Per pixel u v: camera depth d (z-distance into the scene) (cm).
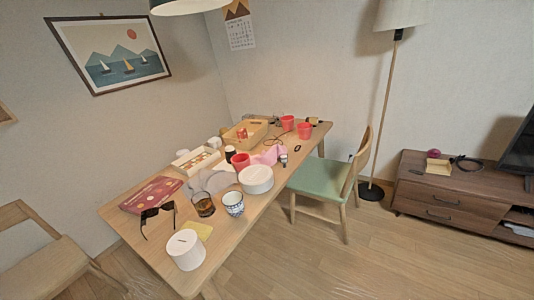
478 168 120.4
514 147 100.9
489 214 107.4
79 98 127.4
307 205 171.3
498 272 108.2
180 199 98.1
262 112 211.8
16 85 106.0
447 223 123.1
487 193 104.2
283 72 173.2
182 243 63.6
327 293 112.6
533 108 90.4
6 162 108.4
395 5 94.0
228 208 77.4
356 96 150.4
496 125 116.1
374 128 155.8
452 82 116.6
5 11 98.7
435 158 134.6
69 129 126.5
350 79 146.4
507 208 101.3
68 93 122.8
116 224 90.1
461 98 118.2
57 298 135.6
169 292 127.1
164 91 171.0
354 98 152.0
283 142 132.2
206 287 72.2
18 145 110.7
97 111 136.3
